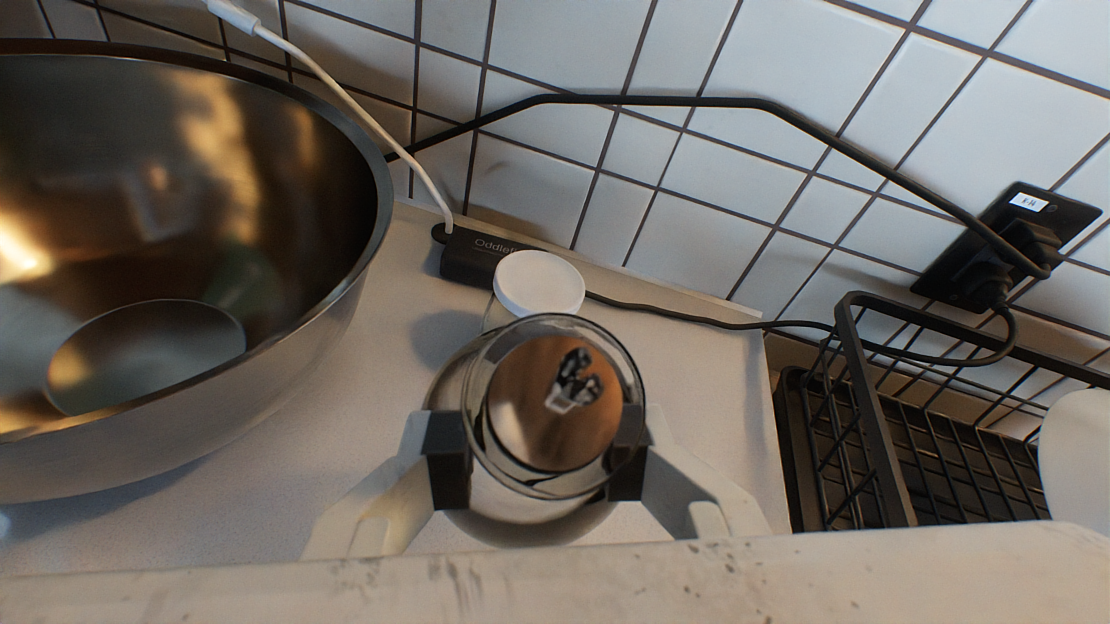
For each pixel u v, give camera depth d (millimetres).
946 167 388
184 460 229
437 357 381
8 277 315
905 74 352
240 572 76
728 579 76
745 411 420
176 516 269
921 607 73
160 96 336
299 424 320
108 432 179
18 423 273
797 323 475
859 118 377
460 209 498
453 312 416
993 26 326
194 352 334
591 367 102
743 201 437
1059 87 341
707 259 484
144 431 189
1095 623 71
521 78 404
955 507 438
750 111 387
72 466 186
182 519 269
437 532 296
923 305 474
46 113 315
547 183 461
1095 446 318
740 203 439
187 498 276
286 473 298
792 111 382
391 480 102
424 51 403
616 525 325
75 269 339
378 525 92
